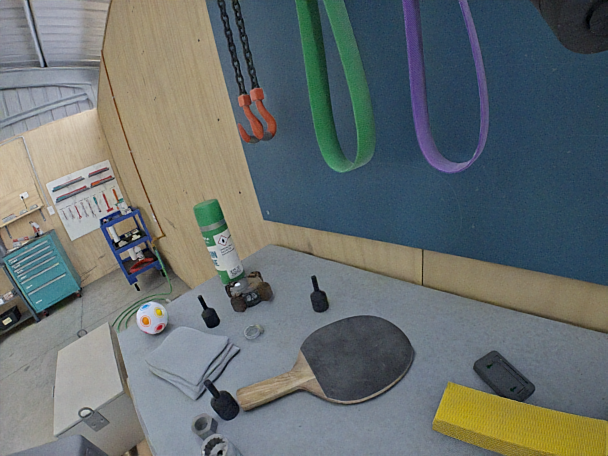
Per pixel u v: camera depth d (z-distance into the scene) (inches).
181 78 30.82
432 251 16.97
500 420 7.39
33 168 94.71
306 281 22.25
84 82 105.82
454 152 12.58
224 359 15.19
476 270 15.05
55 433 24.76
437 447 8.26
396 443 8.96
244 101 19.12
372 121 13.66
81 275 121.93
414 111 10.32
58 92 101.44
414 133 13.72
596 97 6.45
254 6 16.55
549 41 6.82
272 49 17.69
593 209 8.34
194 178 42.27
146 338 18.96
